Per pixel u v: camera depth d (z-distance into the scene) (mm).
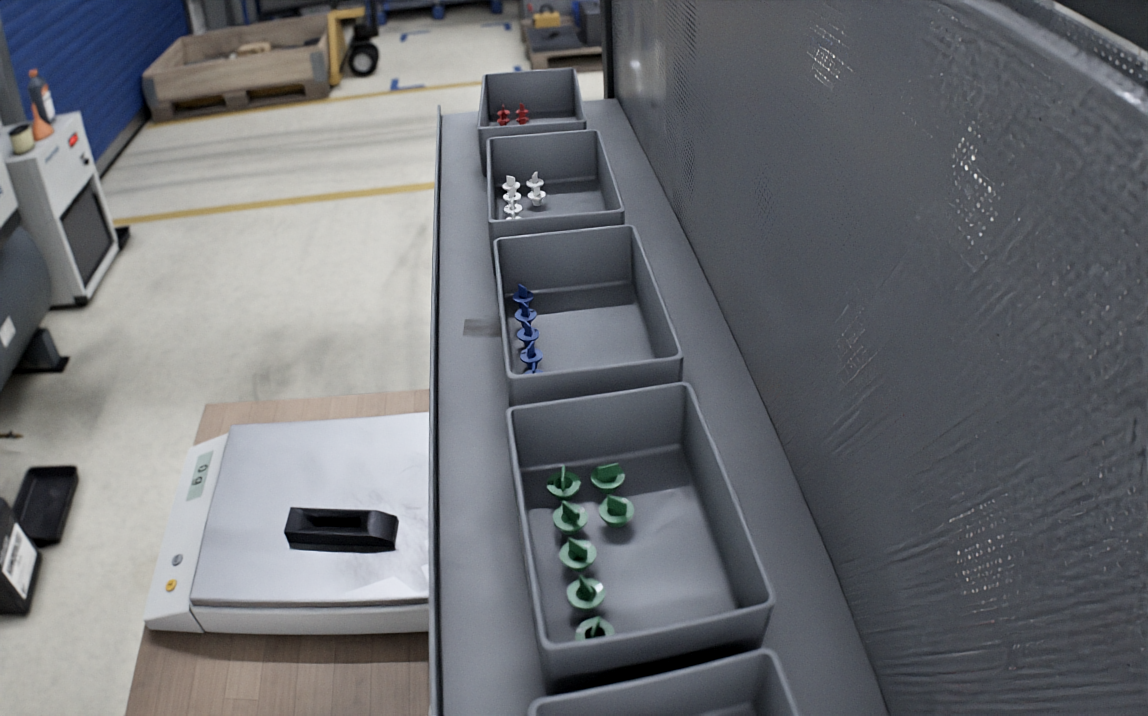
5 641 1602
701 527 391
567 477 418
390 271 3106
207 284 3112
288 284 3075
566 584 368
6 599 1637
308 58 4711
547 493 422
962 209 255
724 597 351
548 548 389
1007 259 211
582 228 591
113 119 4329
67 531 1976
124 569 1871
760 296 468
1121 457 154
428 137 4188
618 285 587
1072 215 176
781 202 417
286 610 772
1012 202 206
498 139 713
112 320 2924
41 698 1466
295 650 786
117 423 2398
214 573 796
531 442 429
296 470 938
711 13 503
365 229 3403
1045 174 202
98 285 3159
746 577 331
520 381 438
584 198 705
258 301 2985
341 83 5064
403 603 774
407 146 4111
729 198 515
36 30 3395
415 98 4702
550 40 4876
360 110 4613
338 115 4577
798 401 412
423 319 2823
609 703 275
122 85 4478
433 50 5490
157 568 847
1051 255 187
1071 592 169
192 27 5754
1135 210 149
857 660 309
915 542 295
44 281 2563
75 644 1632
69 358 2711
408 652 786
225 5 6261
